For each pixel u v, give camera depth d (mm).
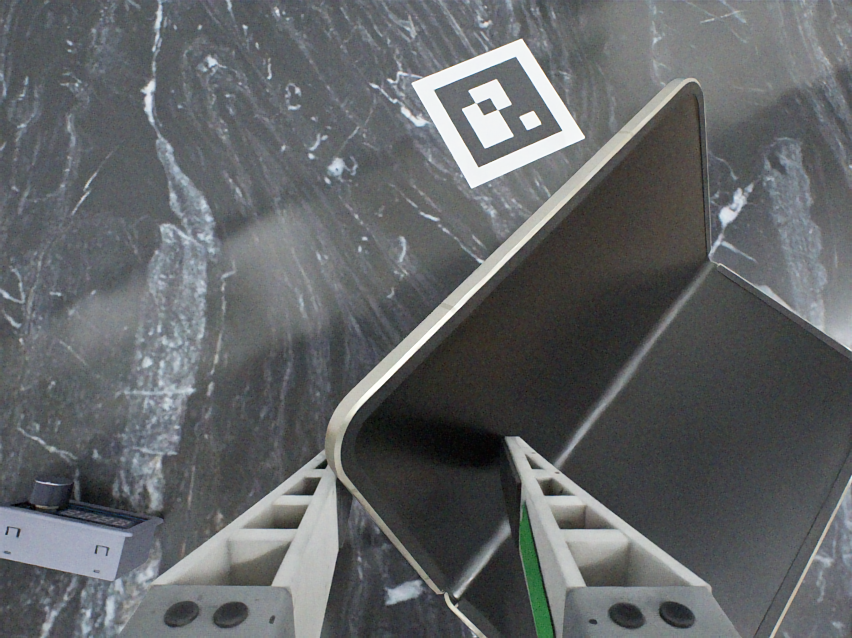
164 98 410
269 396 361
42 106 404
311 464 128
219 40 425
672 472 170
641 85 432
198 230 386
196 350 366
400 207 397
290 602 80
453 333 123
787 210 412
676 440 175
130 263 378
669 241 181
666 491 167
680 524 163
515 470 126
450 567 149
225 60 420
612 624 73
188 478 346
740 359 189
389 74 424
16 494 339
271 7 434
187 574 85
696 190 184
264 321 373
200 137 404
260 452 352
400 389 117
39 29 420
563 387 162
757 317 197
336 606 332
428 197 400
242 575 96
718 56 443
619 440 174
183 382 360
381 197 399
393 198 399
